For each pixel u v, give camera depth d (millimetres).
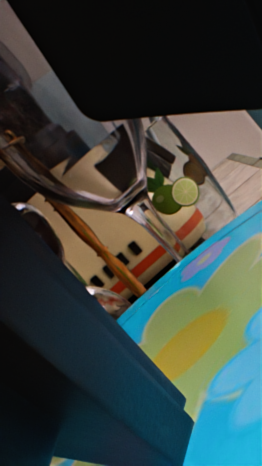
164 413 57
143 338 148
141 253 527
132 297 582
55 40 74
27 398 50
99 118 88
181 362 119
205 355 114
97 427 54
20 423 51
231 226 170
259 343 102
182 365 118
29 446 52
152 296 172
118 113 86
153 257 530
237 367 101
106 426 53
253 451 79
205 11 67
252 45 70
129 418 51
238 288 128
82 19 70
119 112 86
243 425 86
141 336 151
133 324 164
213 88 78
